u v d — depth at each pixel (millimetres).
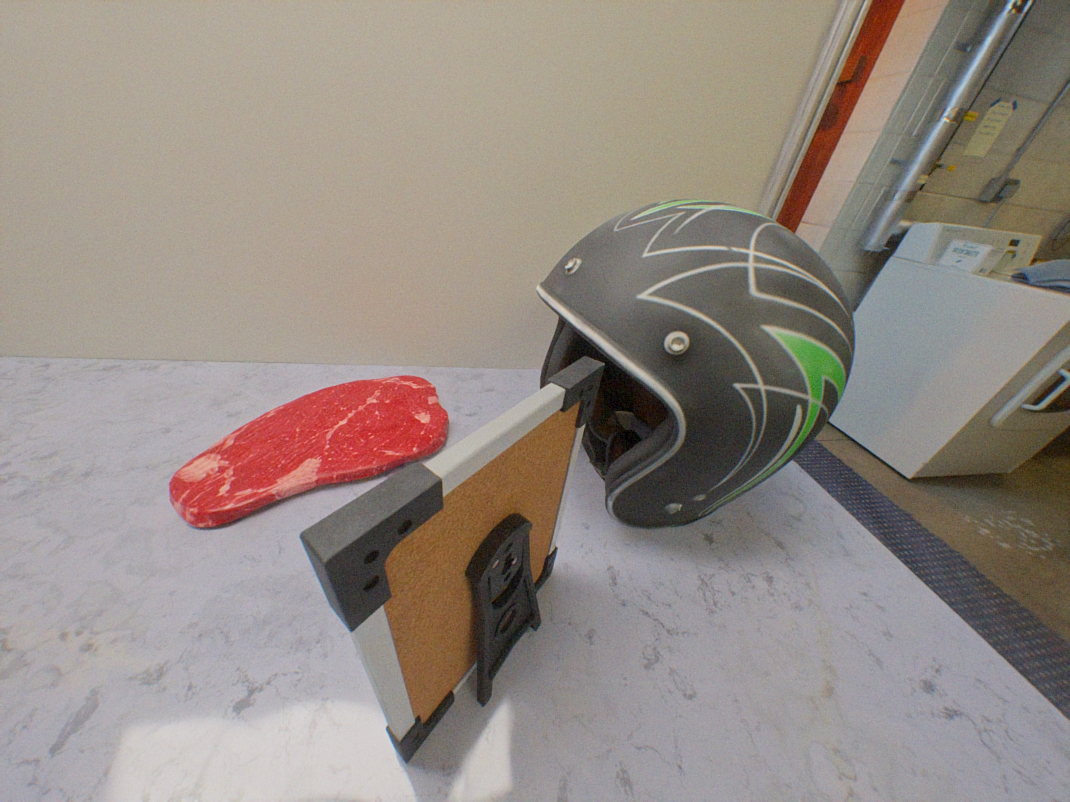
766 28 366
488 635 176
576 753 195
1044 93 1536
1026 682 246
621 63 368
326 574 80
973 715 226
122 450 345
